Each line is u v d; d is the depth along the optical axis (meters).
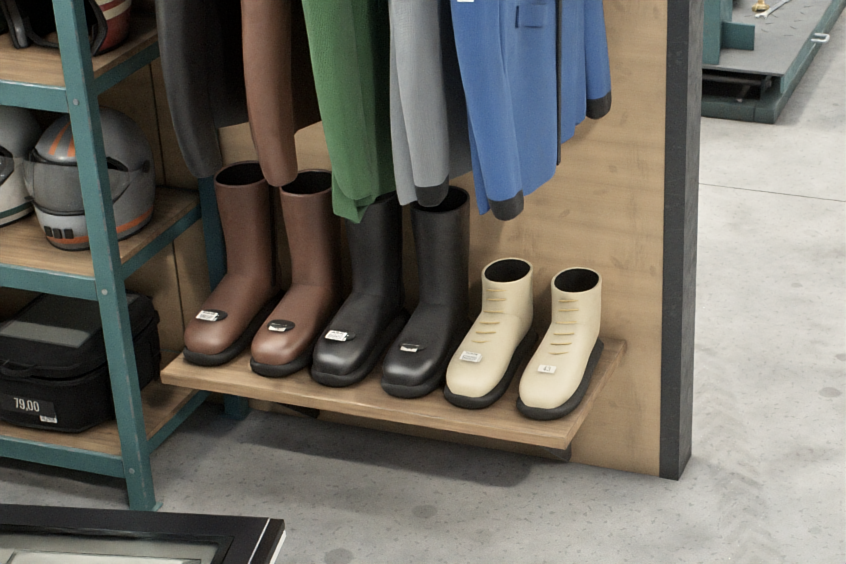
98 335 3.441
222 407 3.770
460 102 2.844
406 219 3.434
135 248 3.300
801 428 3.712
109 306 3.196
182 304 3.689
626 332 3.409
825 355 3.992
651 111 3.180
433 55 2.625
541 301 3.432
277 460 3.586
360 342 3.252
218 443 3.642
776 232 4.570
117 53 3.168
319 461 3.584
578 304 3.226
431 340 3.240
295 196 3.276
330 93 2.675
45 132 3.274
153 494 3.415
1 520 2.907
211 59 2.836
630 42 3.130
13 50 3.178
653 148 3.212
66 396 3.394
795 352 4.003
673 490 3.500
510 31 2.662
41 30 3.240
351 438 3.663
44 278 3.212
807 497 3.481
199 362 3.299
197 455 3.600
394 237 3.313
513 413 3.169
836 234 4.562
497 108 2.623
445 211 3.212
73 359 3.377
